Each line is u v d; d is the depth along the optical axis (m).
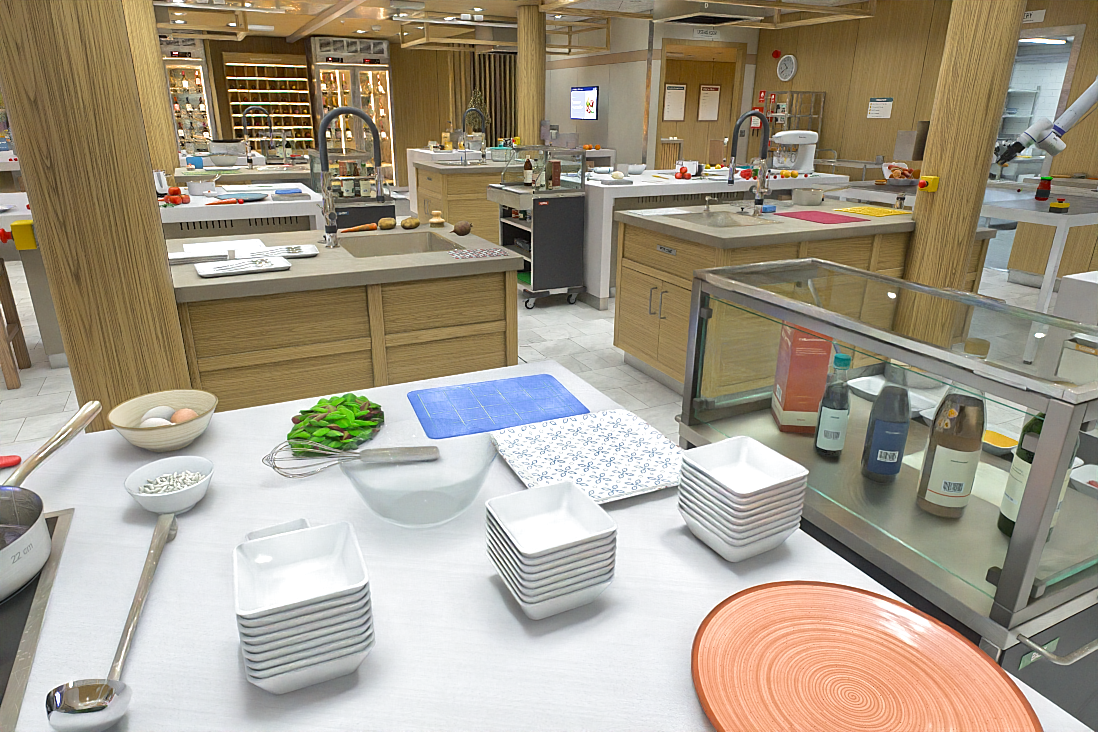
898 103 7.436
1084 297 2.323
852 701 0.642
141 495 0.894
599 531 0.760
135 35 5.895
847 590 0.769
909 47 7.234
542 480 1.018
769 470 0.880
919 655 0.696
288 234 3.123
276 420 1.225
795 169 6.131
